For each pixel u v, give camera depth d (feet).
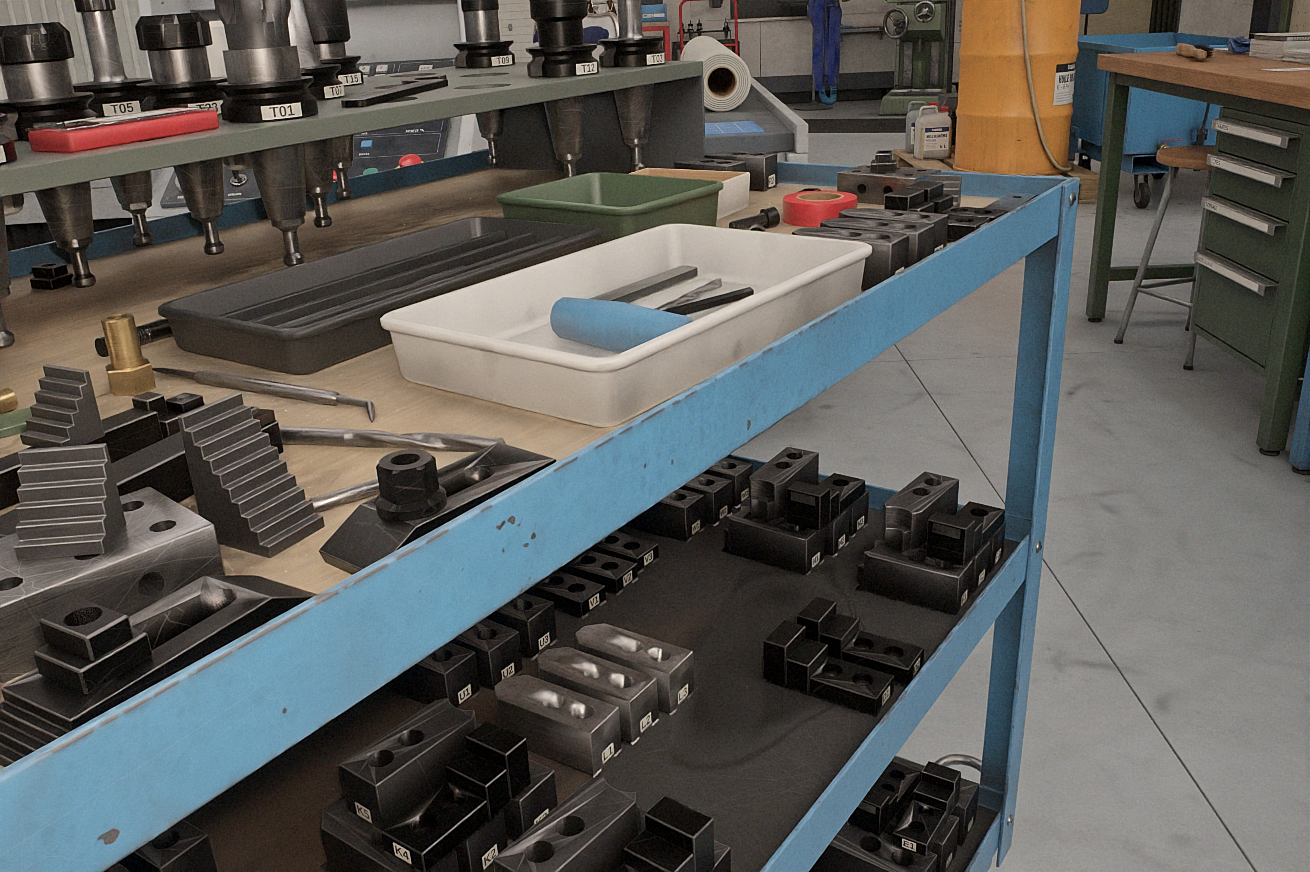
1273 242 8.453
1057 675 6.158
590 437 1.610
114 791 0.928
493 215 3.257
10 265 2.809
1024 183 3.100
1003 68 17.676
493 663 2.841
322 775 2.586
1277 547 7.360
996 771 3.842
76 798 0.900
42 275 2.654
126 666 0.995
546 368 1.644
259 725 1.045
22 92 2.260
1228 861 4.803
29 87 2.258
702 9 33.815
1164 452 8.885
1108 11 42.231
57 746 0.880
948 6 31.369
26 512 1.155
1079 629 6.574
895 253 2.235
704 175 3.220
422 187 3.806
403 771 2.218
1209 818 5.056
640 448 1.497
